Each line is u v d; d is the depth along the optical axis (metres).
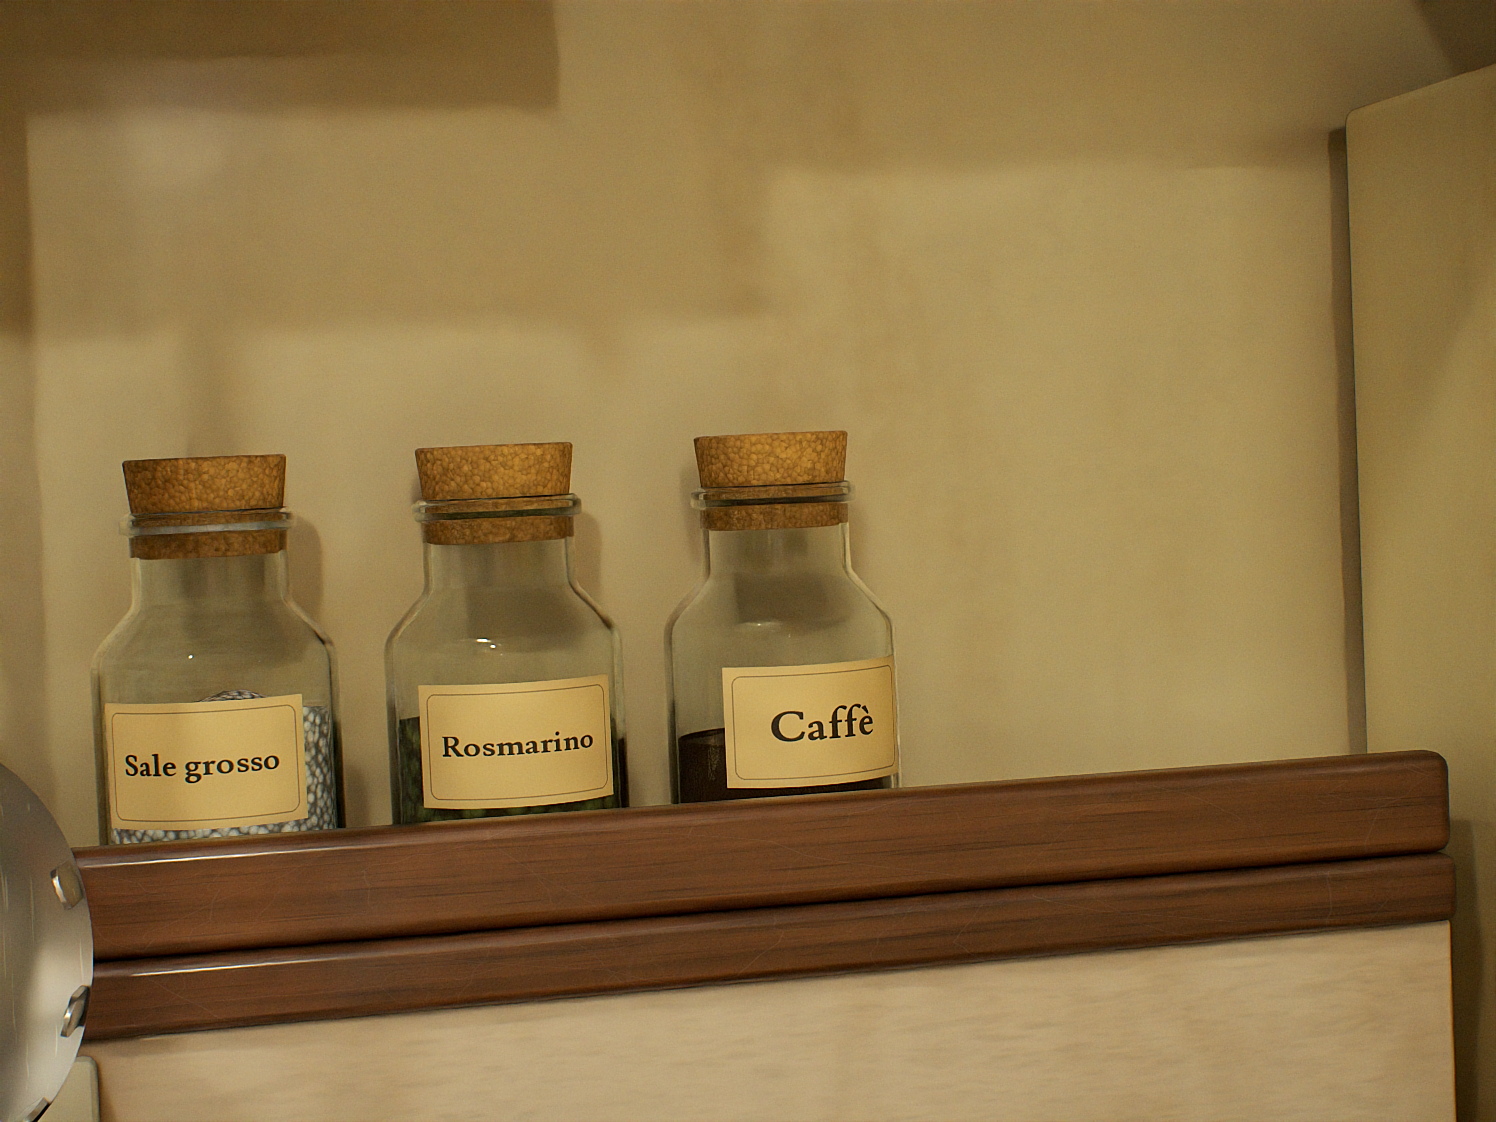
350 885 0.662
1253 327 0.823
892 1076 0.699
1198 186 0.818
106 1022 0.648
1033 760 0.812
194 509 0.689
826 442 0.728
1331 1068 0.726
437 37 0.765
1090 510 0.814
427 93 0.765
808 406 0.793
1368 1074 0.729
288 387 0.759
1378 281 0.791
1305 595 0.830
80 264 0.745
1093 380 0.812
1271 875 0.715
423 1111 0.672
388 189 0.764
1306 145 0.825
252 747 0.681
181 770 0.678
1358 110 0.801
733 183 0.786
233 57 0.753
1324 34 0.826
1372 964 0.728
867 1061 0.697
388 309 0.765
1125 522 0.816
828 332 0.794
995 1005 0.705
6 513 0.743
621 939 0.676
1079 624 0.814
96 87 0.745
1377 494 0.800
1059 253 0.809
